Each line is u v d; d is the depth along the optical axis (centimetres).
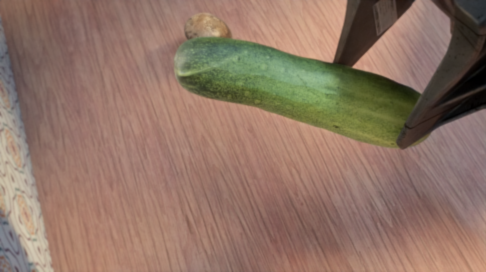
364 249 58.9
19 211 53.8
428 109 44.7
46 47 74.4
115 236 60.7
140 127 67.6
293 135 66.3
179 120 67.9
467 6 37.3
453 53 40.8
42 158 65.9
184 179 63.9
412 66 70.7
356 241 59.4
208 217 61.4
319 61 47.4
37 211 60.8
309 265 58.3
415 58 71.3
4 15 77.6
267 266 58.4
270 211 61.5
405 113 47.0
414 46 72.3
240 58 45.1
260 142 66.0
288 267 58.3
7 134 59.1
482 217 60.2
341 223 60.5
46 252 58.8
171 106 69.0
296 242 59.6
